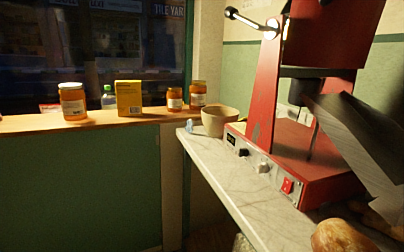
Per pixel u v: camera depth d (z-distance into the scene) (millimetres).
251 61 1277
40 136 782
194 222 1231
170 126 968
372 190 378
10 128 762
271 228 426
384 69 649
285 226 432
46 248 939
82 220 959
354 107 536
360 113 524
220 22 1534
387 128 476
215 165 651
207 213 1247
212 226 1206
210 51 1580
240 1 1330
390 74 637
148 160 985
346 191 487
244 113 1400
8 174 786
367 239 345
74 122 846
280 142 609
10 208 828
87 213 957
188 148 782
